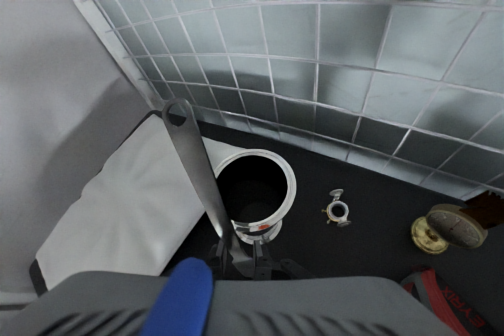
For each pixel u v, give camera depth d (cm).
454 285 22.3
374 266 27.1
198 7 39.9
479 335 18.7
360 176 35.3
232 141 48.0
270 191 33.2
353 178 35.5
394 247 27.5
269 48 41.3
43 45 49.3
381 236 29.0
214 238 36.5
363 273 27.1
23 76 47.8
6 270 55.8
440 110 31.1
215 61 52.9
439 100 29.9
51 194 65.1
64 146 65.1
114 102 77.3
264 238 33.4
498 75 22.0
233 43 44.7
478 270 22.2
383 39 23.3
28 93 50.3
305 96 47.9
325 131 54.4
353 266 28.0
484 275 21.6
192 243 36.9
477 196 16.8
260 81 51.5
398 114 37.2
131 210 33.9
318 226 32.8
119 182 38.3
